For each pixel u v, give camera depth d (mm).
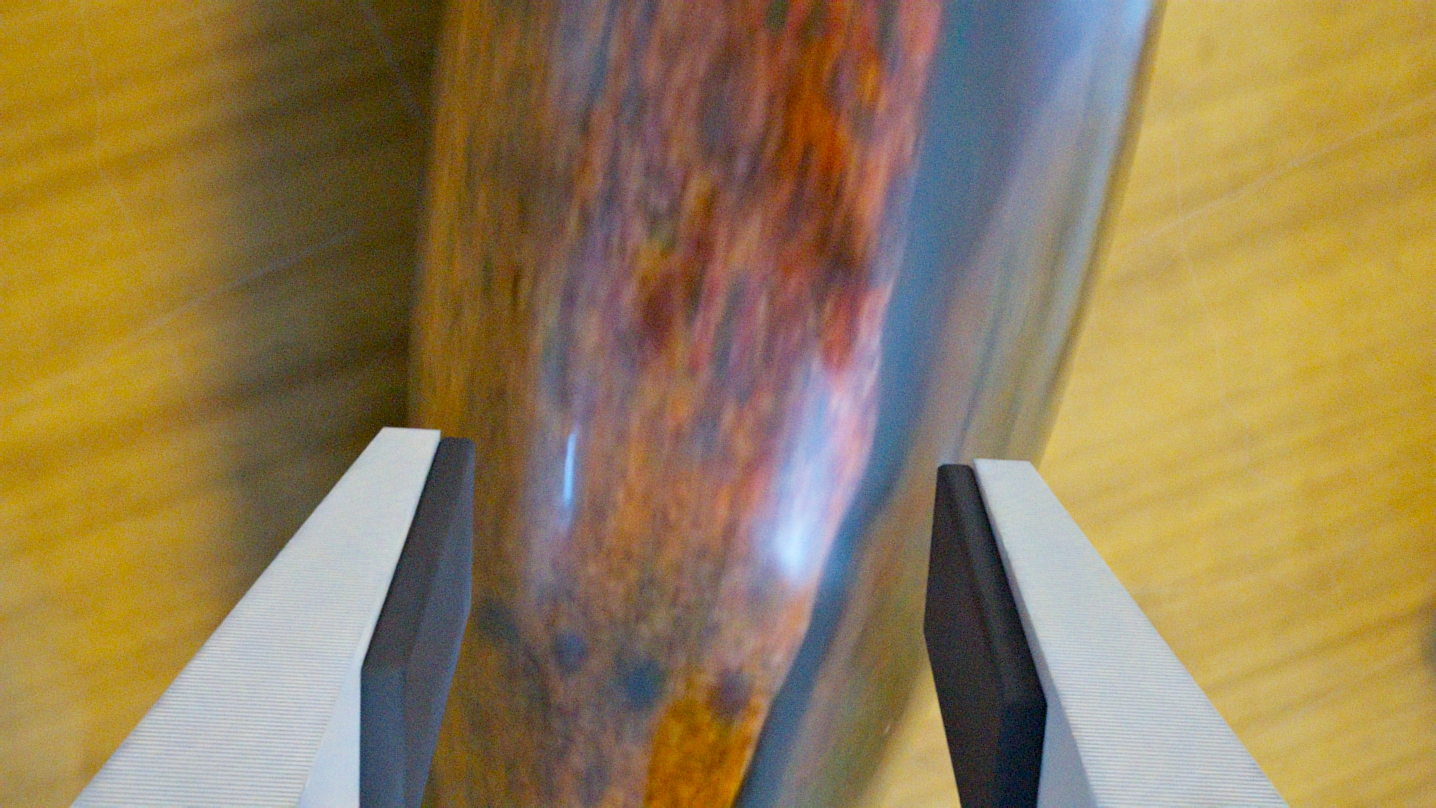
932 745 216
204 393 187
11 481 185
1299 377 214
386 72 183
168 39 178
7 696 191
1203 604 219
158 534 190
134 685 193
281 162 183
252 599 107
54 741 193
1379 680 228
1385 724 230
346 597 108
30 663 190
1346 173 209
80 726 193
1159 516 215
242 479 190
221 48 179
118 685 193
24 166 178
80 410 185
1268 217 208
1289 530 219
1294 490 218
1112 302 207
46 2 174
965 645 117
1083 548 120
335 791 98
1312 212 209
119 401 185
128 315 183
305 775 89
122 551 189
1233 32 202
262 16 179
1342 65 206
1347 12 204
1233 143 205
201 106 180
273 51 180
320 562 112
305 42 181
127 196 181
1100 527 214
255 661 100
